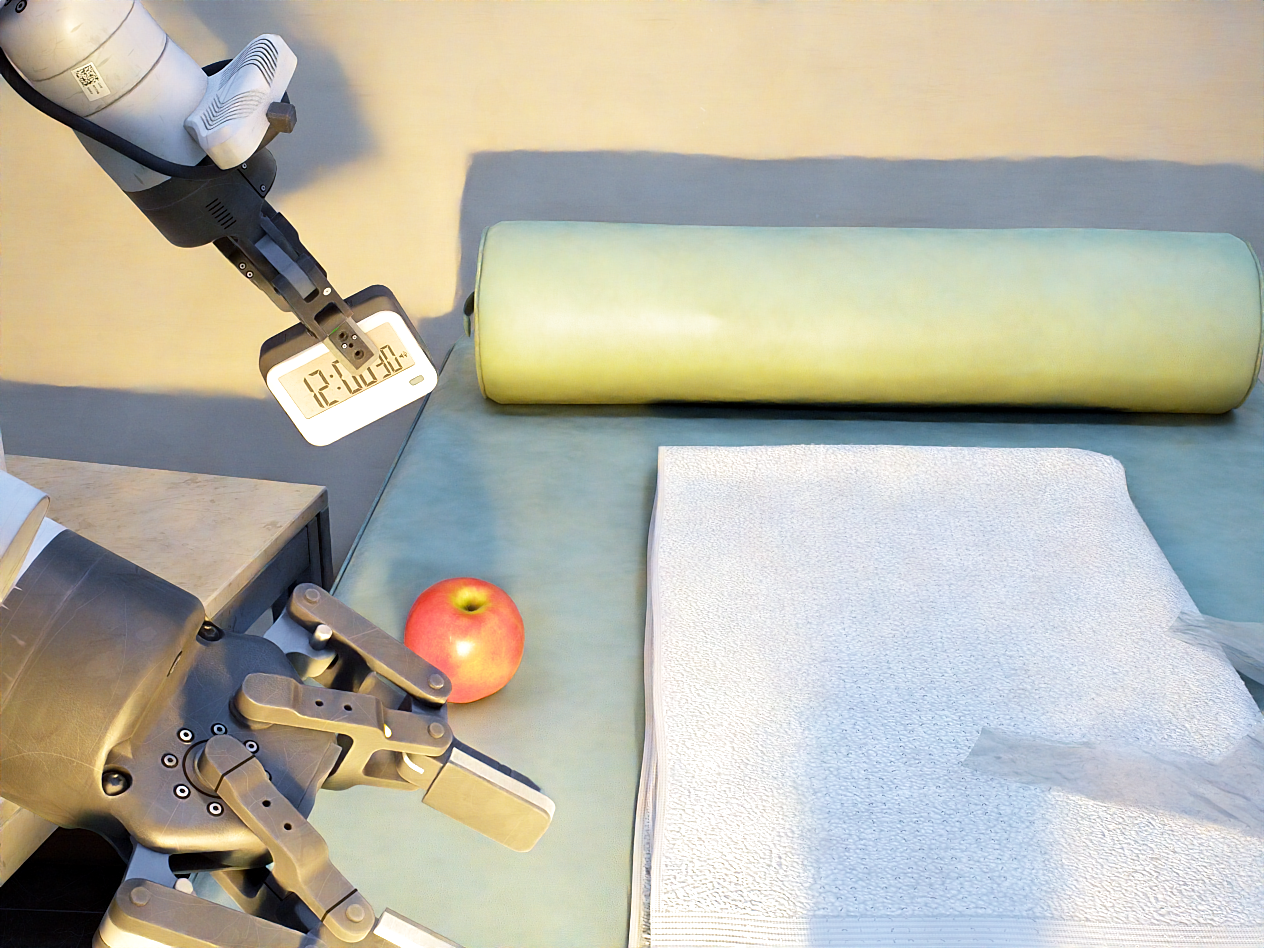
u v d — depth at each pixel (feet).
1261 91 5.456
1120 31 5.410
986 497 4.027
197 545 4.317
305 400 3.449
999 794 2.883
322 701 1.700
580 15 5.483
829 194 5.657
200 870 1.597
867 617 3.469
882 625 3.438
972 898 2.621
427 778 1.775
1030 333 4.495
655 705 3.129
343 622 1.805
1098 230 4.658
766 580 3.622
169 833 1.550
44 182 5.789
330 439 3.503
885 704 3.153
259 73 2.974
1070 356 4.513
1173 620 3.452
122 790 1.562
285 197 5.763
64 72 2.870
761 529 3.859
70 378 6.054
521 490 4.222
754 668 3.273
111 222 5.829
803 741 3.035
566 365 4.584
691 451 4.195
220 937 1.496
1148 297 4.481
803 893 2.631
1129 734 3.060
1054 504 3.986
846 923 2.564
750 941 2.517
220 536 4.367
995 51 5.454
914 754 2.997
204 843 1.568
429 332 5.916
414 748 1.743
